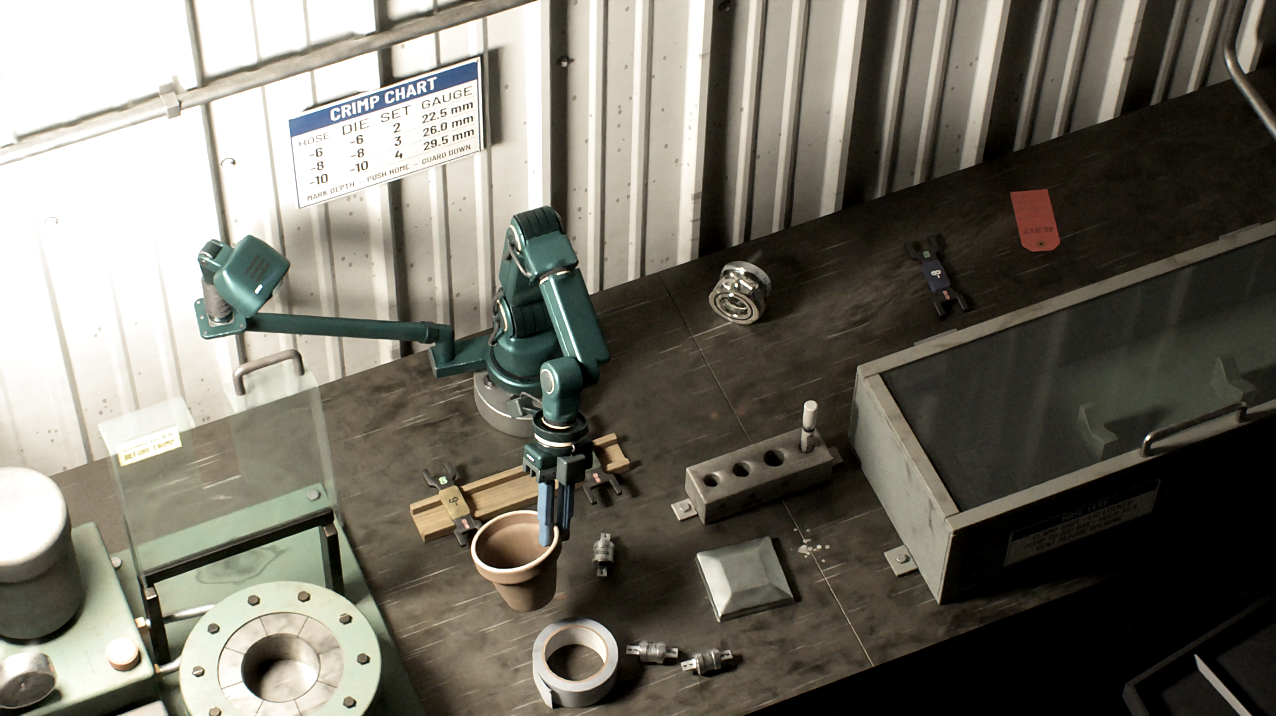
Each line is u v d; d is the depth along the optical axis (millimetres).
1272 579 4737
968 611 4115
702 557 4140
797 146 4400
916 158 4549
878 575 4145
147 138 3816
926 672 4194
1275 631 4261
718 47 4143
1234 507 4215
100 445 4281
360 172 4003
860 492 4221
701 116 4216
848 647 4081
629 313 4389
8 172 3733
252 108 3849
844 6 4184
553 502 3932
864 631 4096
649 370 4333
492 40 3938
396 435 4264
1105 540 4169
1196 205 4513
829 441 4268
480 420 4280
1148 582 4643
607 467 4214
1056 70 4518
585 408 4294
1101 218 4497
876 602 4121
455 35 3901
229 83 3741
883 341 4366
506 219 4253
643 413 4291
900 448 4055
